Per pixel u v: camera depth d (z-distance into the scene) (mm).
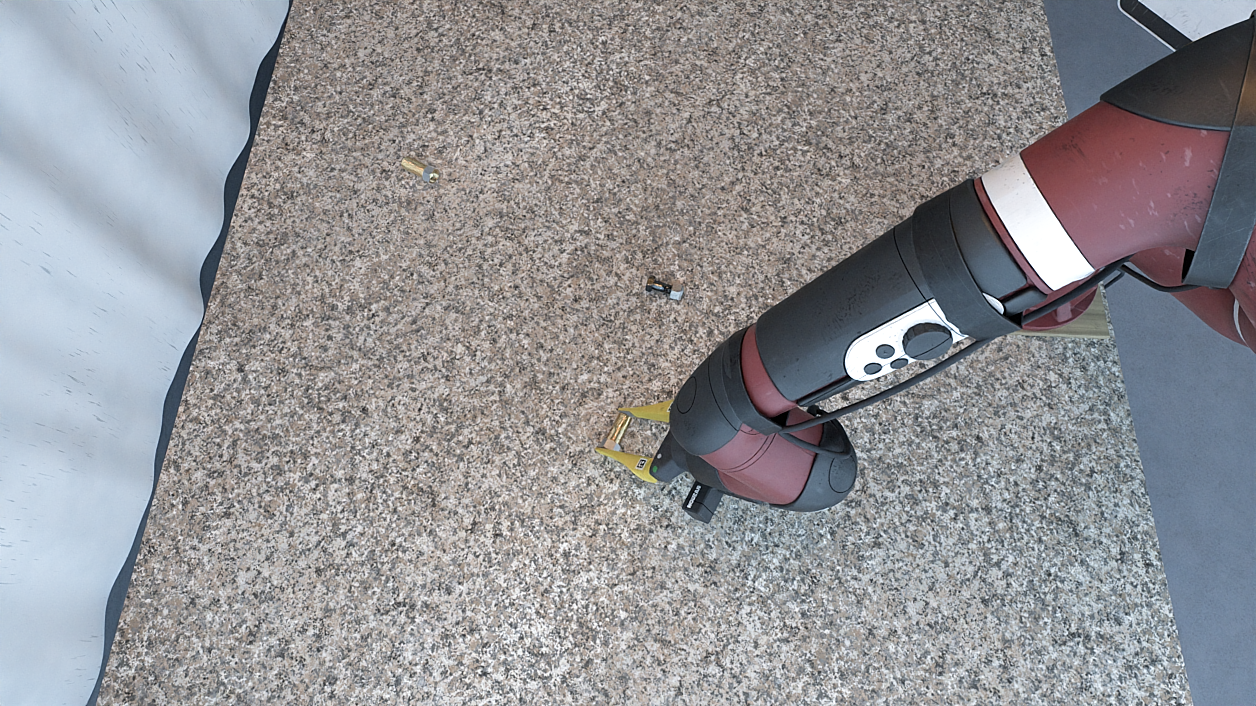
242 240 1068
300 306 1032
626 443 969
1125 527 943
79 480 811
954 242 449
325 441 962
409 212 1091
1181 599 1591
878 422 987
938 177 1133
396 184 1108
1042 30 1246
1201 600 1591
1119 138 399
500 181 1114
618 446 951
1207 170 377
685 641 882
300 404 980
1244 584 1606
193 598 888
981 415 994
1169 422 1738
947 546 929
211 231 1053
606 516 934
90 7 815
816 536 931
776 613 896
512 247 1073
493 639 879
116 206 872
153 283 916
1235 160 366
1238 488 1683
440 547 916
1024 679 875
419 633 879
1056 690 871
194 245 1027
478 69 1191
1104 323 1038
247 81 1152
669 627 888
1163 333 1822
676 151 1140
